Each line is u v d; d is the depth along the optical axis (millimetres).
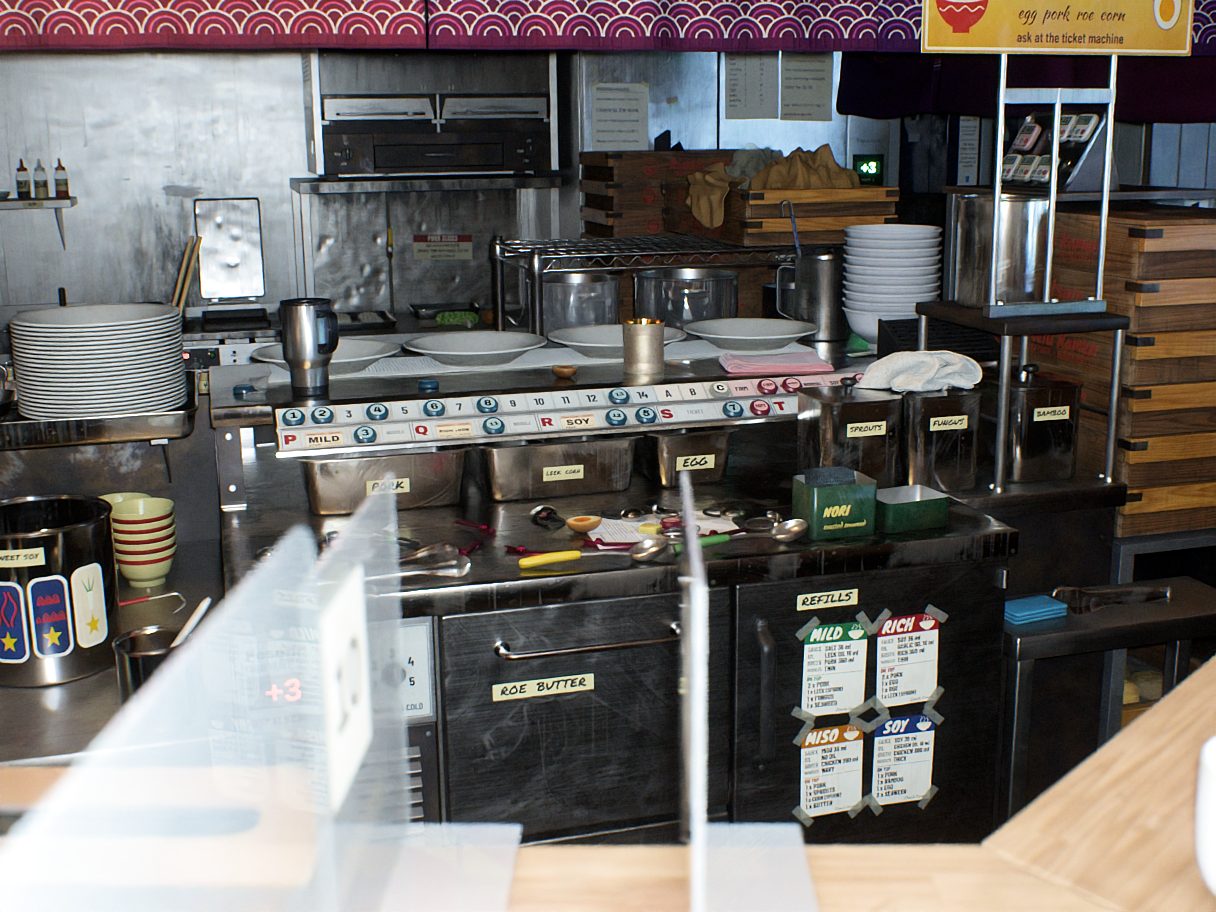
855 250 2795
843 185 3186
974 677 2228
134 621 2334
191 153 5317
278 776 771
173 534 2530
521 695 2014
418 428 2345
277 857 684
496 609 1959
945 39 2257
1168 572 4369
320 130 4873
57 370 2286
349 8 2036
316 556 2047
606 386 2495
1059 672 2518
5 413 2446
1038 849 818
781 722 2146
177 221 5353
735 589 2077
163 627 1953
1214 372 2533
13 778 770
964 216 2501
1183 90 2914
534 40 2136
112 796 749
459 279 5701
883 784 2222
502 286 3349
